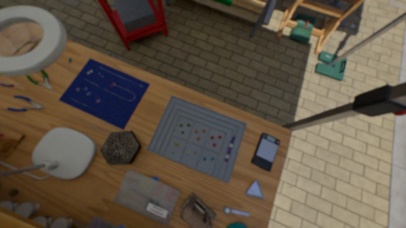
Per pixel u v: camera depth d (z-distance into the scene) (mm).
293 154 1379
